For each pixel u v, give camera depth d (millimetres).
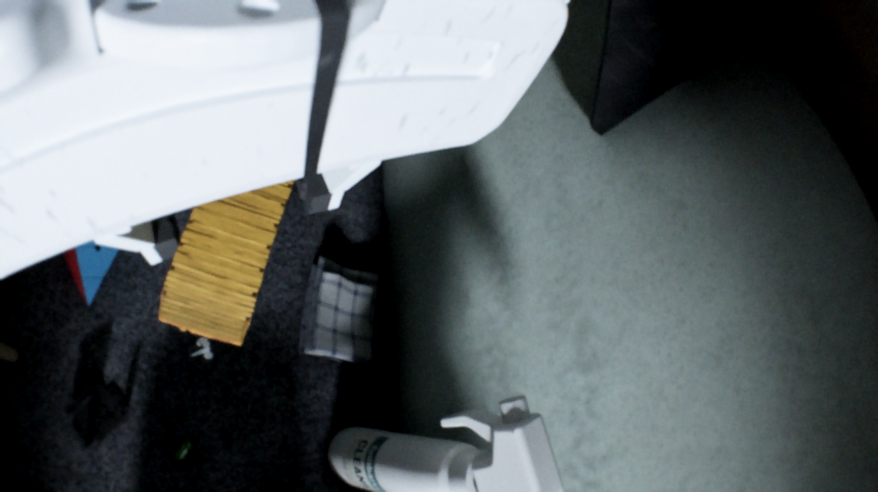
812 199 111
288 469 264
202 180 76
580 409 202
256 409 273
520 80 110
